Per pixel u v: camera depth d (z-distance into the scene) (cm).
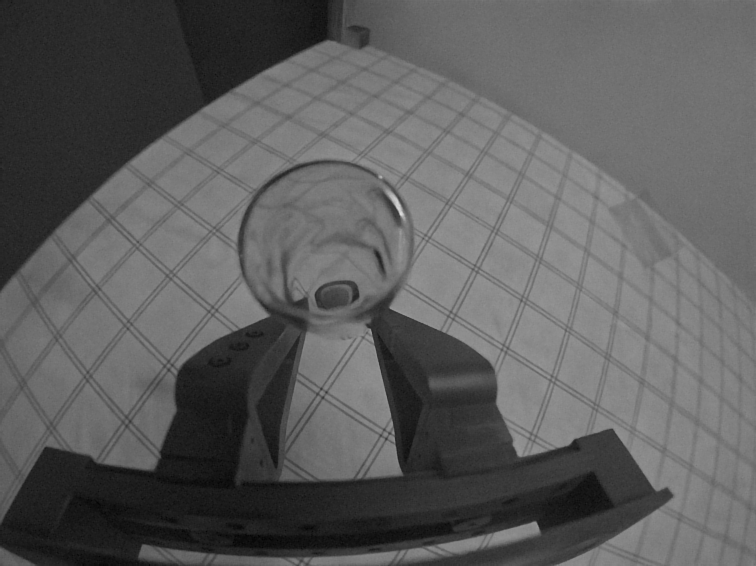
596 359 31.0
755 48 19.8
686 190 39.8
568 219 39.7
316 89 43.1
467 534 7.0
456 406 7.4
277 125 38.3
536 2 33.0
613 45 31.8
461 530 6.5
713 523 23.6
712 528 23.3
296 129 38.4
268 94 41.2
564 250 37.0
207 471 5.2
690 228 43.7
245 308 27.3
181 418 6.0
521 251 35.5
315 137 38.2
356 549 6.4
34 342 21.3
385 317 11.8
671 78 30.0
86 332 23.1
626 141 41.1
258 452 7.0
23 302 22.4
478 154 42.0
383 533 6.6
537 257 35.6
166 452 5.2
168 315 25.6
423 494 5.5
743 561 21.1
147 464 19.9
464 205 37.0
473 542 21.6
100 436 19.8
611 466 6.0
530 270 34.6
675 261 41.5
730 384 33.1
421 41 47.1
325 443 23.7
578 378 29.7
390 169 37.6
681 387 31.4
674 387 31.2
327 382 25.9
